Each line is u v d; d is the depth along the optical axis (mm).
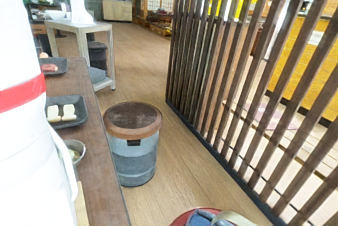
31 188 164
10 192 150
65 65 777
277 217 977
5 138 132
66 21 1727
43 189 177
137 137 900
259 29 4328
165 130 1644
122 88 2305
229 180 1237
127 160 994
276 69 2363
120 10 7766
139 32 6212
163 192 1110
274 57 862
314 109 743
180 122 1778
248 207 1080
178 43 1677
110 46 1945
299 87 782
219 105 1268
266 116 947
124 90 2262
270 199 1142
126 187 1114
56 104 528
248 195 1138
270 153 957
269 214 1016
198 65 1471
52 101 528
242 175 1166
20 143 143
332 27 653
